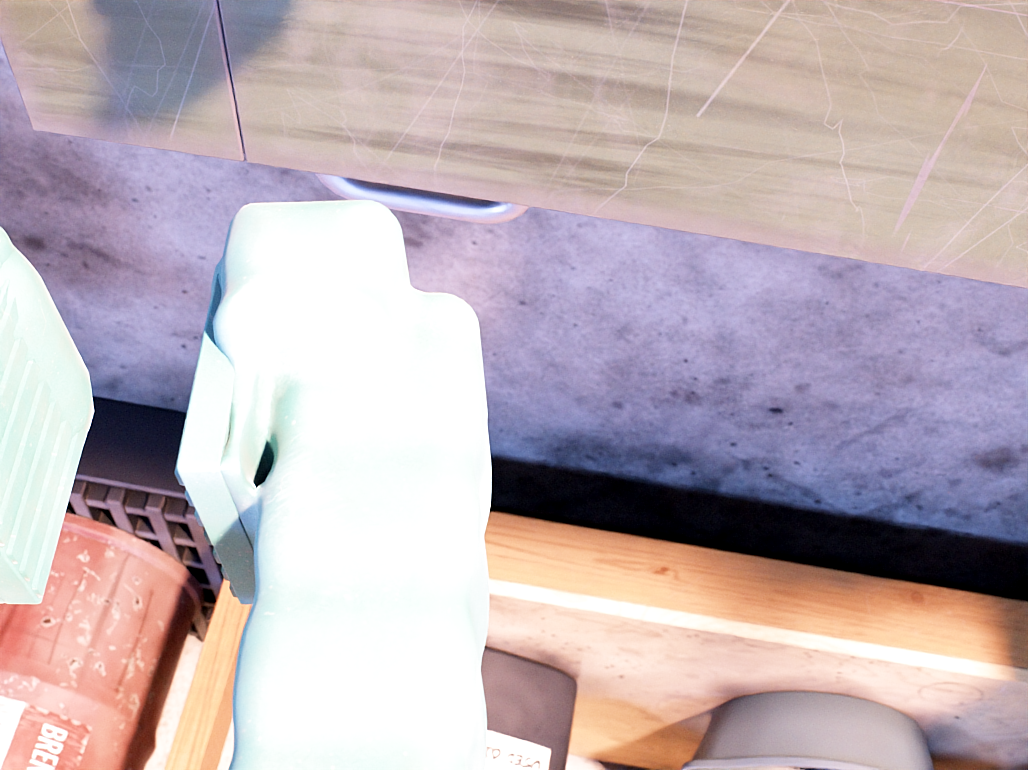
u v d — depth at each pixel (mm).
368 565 148
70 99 370
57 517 190
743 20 305
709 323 1300
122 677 1574
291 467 157
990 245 355
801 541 1655
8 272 177
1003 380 1293
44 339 184
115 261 1389
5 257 178
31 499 181
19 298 177
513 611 1466
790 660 1451
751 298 1254
